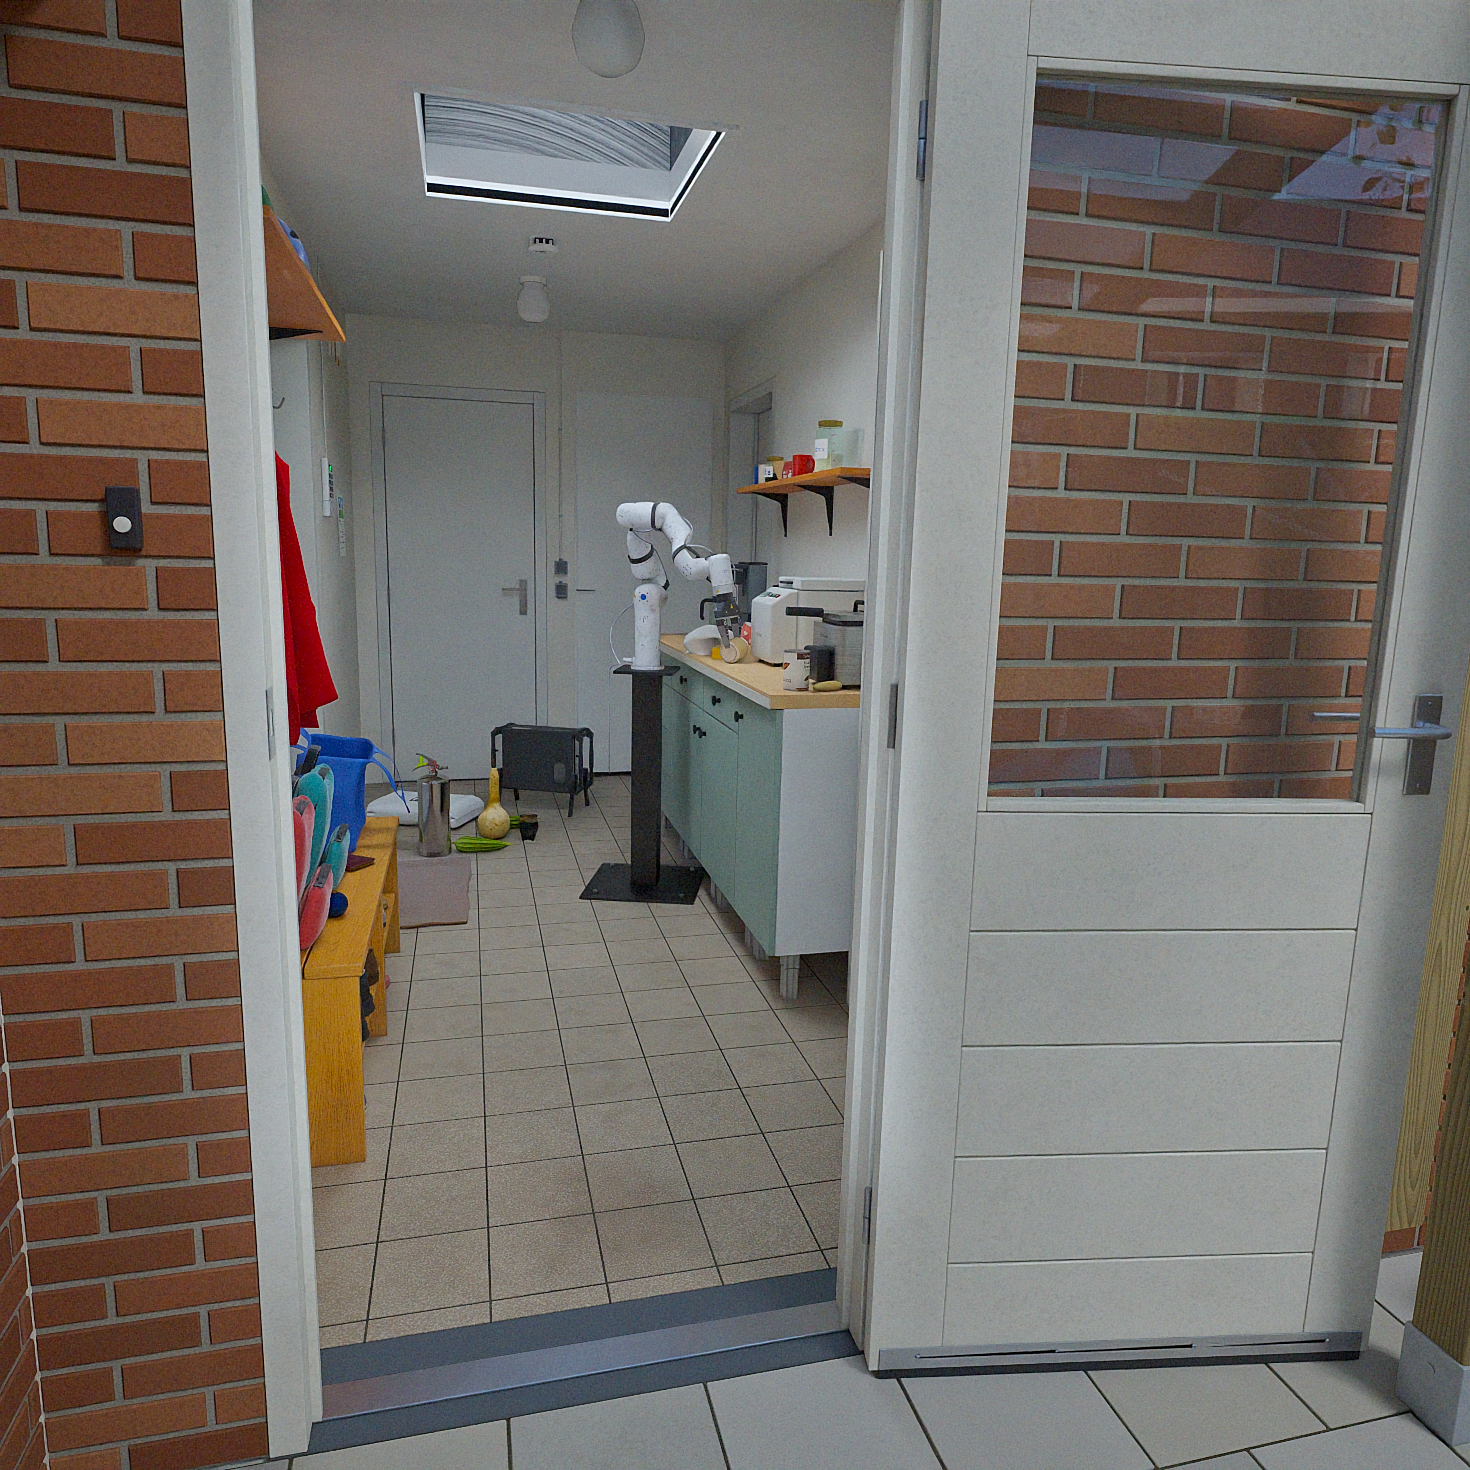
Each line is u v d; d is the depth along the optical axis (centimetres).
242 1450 144.2
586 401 546.2
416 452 531.6
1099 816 149.1
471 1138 225.1
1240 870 152.3
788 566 458.8
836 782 287.5
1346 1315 167.2
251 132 121.3
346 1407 153.8
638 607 376.8
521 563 554.3
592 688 573.2
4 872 124.6
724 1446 149.7
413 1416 153.1
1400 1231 194.2
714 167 302.3
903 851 147.6
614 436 552.9
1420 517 145.1
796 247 383.5
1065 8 130.0
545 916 361.4
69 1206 132.8
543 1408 155.2
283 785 134.7
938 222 133.2
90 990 128.9
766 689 288.5
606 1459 146.7
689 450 564.1
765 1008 292.9
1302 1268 165.1
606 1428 151.9
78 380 117.4
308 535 395.0
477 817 490.3
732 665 347.0
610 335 545.5
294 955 138.8
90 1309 135.7
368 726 548.8
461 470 538.6
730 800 331.1
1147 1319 164.5
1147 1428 154.4
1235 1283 164.6
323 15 222.9
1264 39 132.5
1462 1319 150.7
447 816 426.9
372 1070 253.1
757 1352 167.0
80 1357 136.4
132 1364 138.5
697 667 365.2
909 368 141.6
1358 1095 160.3
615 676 575.3
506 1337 168.8
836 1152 223.3
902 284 143.2
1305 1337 166.9
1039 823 148.6
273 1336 142.5
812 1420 154.3
